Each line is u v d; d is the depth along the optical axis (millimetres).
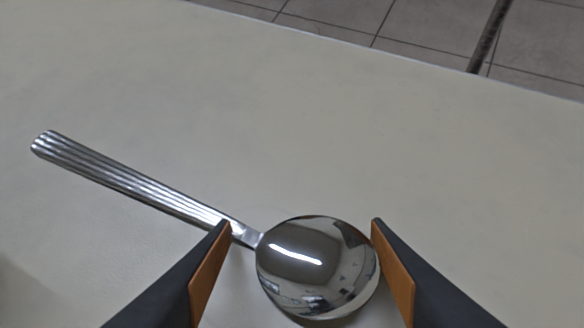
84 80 248
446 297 97
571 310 153
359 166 197
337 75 233
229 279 170
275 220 184
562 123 202
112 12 286
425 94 219
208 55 252
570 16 1322
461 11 1380
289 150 206
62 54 264
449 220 177
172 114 226
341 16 1416
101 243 184
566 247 166
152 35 267
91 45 267
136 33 270
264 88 232
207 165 204
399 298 120
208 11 277
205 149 210
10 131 228
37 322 166
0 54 269
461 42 1294
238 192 194
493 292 159
